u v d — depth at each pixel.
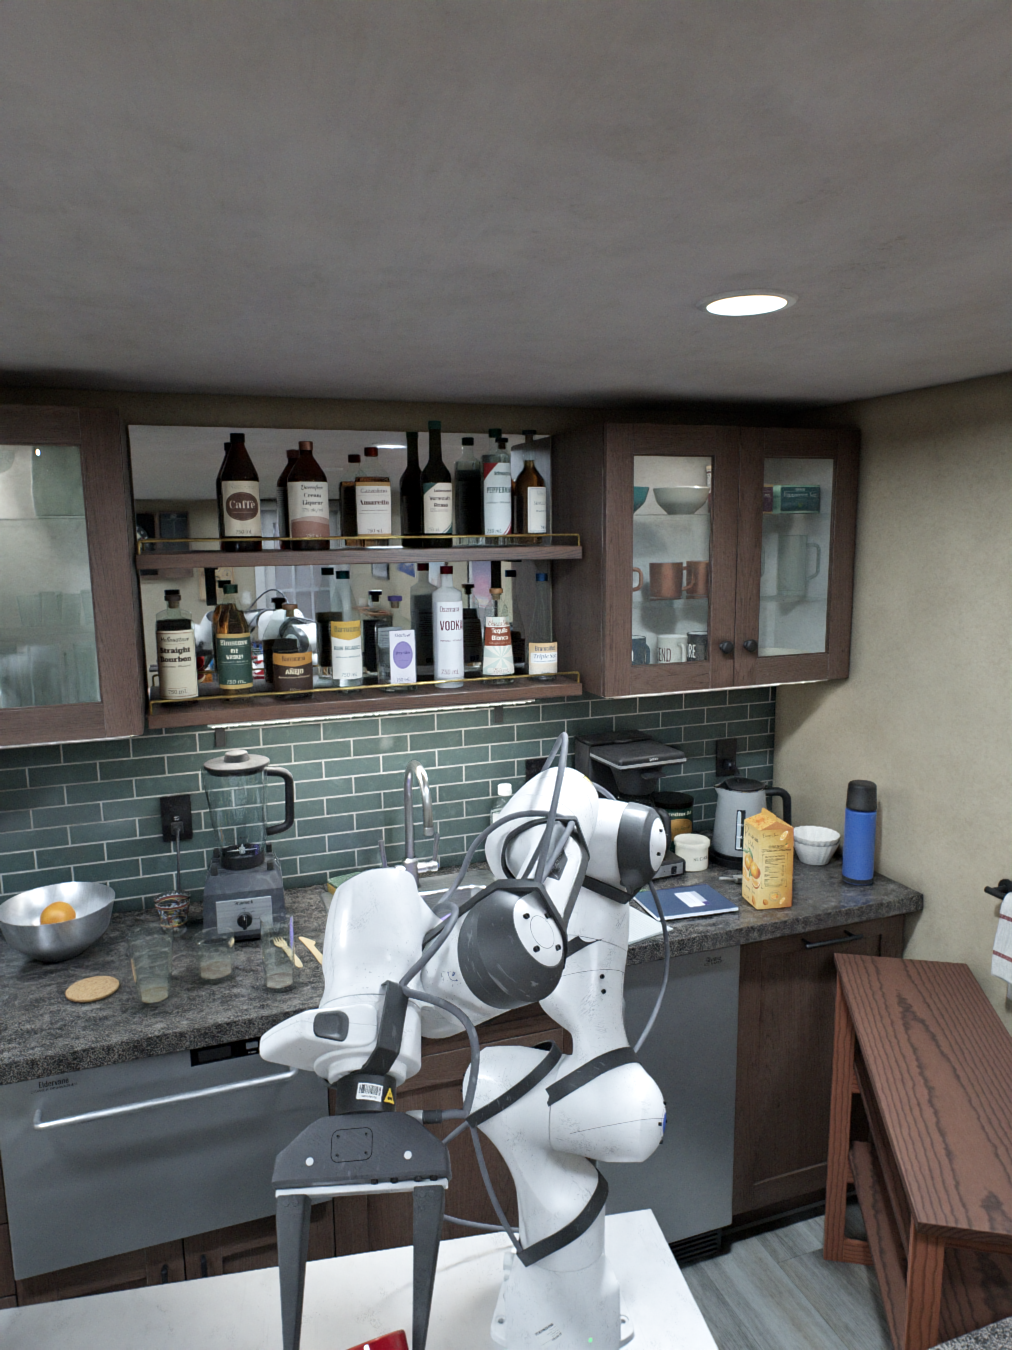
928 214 0.967
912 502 2.259
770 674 2.416
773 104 0.710
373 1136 0.709
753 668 2.395
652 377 1.993
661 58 0.638
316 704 2.135
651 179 0.860
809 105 0.712
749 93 0.691
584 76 0.662
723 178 0.859
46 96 0.682
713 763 2.780
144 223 0.964
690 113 0.724
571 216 0.959
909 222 0.991
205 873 2.310
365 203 0.913
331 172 0.833
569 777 1.116
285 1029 0.715
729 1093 2.225
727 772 2.795
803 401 2.409
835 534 2.421
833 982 2.329
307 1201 0.696
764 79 0.670
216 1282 1.292
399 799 2.456
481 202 0.914
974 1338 1.047
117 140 0.760
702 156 0.808
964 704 2.151
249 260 1.100
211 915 2.052
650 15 0.584
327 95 0.686
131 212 0.931
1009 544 2.007
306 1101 1.860
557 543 2.469
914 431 2.238
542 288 1.244
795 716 2.743
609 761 2.386
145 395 2.113
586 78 0.665
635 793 2.422
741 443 2.284
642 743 2.510
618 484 2.187
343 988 0.765
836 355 1.762
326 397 2.230
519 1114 1.110
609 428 2.158
